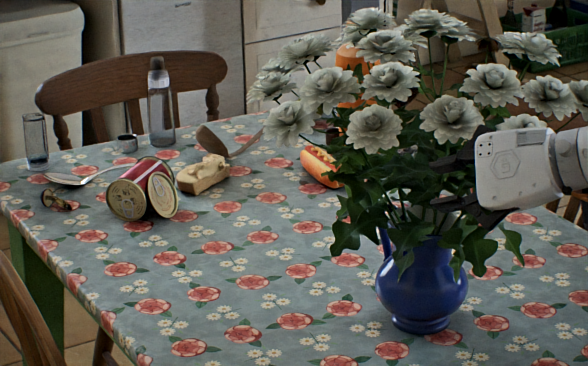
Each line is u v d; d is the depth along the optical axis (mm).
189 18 4710
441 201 1816
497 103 1930
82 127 5051
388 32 2079
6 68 4462
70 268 2483
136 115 3307
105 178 2870
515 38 2240
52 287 2915
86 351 3760
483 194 1774
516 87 1936
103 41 4703
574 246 2524
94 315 2369
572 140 1723
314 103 1982
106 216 2692
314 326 2266
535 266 2452
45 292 2912
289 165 2916
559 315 2283
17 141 4577
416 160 2051
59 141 3202
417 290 2179
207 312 2318
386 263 2235
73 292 2447
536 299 2337
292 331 2252
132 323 2288
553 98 1987
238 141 3052
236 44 4837
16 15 4462
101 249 2554
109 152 3007
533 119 1917
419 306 2181
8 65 4461
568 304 2318
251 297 2365
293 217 2669
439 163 1834
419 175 1994
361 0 4646
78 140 4713
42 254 2579
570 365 2134
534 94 1986
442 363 2148
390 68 1970
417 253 2177
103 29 4681
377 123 1900
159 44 4684
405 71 1976
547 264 2459
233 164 2928
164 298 2368
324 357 2172
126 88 3283
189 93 4804
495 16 5617
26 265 2865
